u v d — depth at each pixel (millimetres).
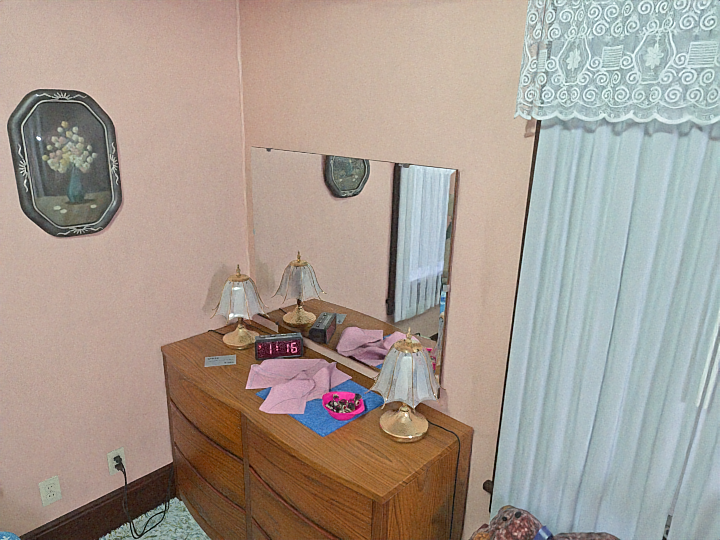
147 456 2342
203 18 2073
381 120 1757
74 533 2150
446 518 1733
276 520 1772
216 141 2237
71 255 1912
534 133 1400
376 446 1608
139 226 2075
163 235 2158
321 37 1872
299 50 1965
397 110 1702
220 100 2207
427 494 1591
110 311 2067
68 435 2057
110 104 1892
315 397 1848
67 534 2129
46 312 1894
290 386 1862
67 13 1731
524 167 1439
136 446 2290
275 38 2045
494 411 1677
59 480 2071
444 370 1788
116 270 2047
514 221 1493
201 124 2169
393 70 1681
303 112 2019
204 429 2023
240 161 2347
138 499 2338
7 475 1923
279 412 1762
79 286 1958
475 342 1674
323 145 1979
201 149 2195
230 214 2372
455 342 1730
